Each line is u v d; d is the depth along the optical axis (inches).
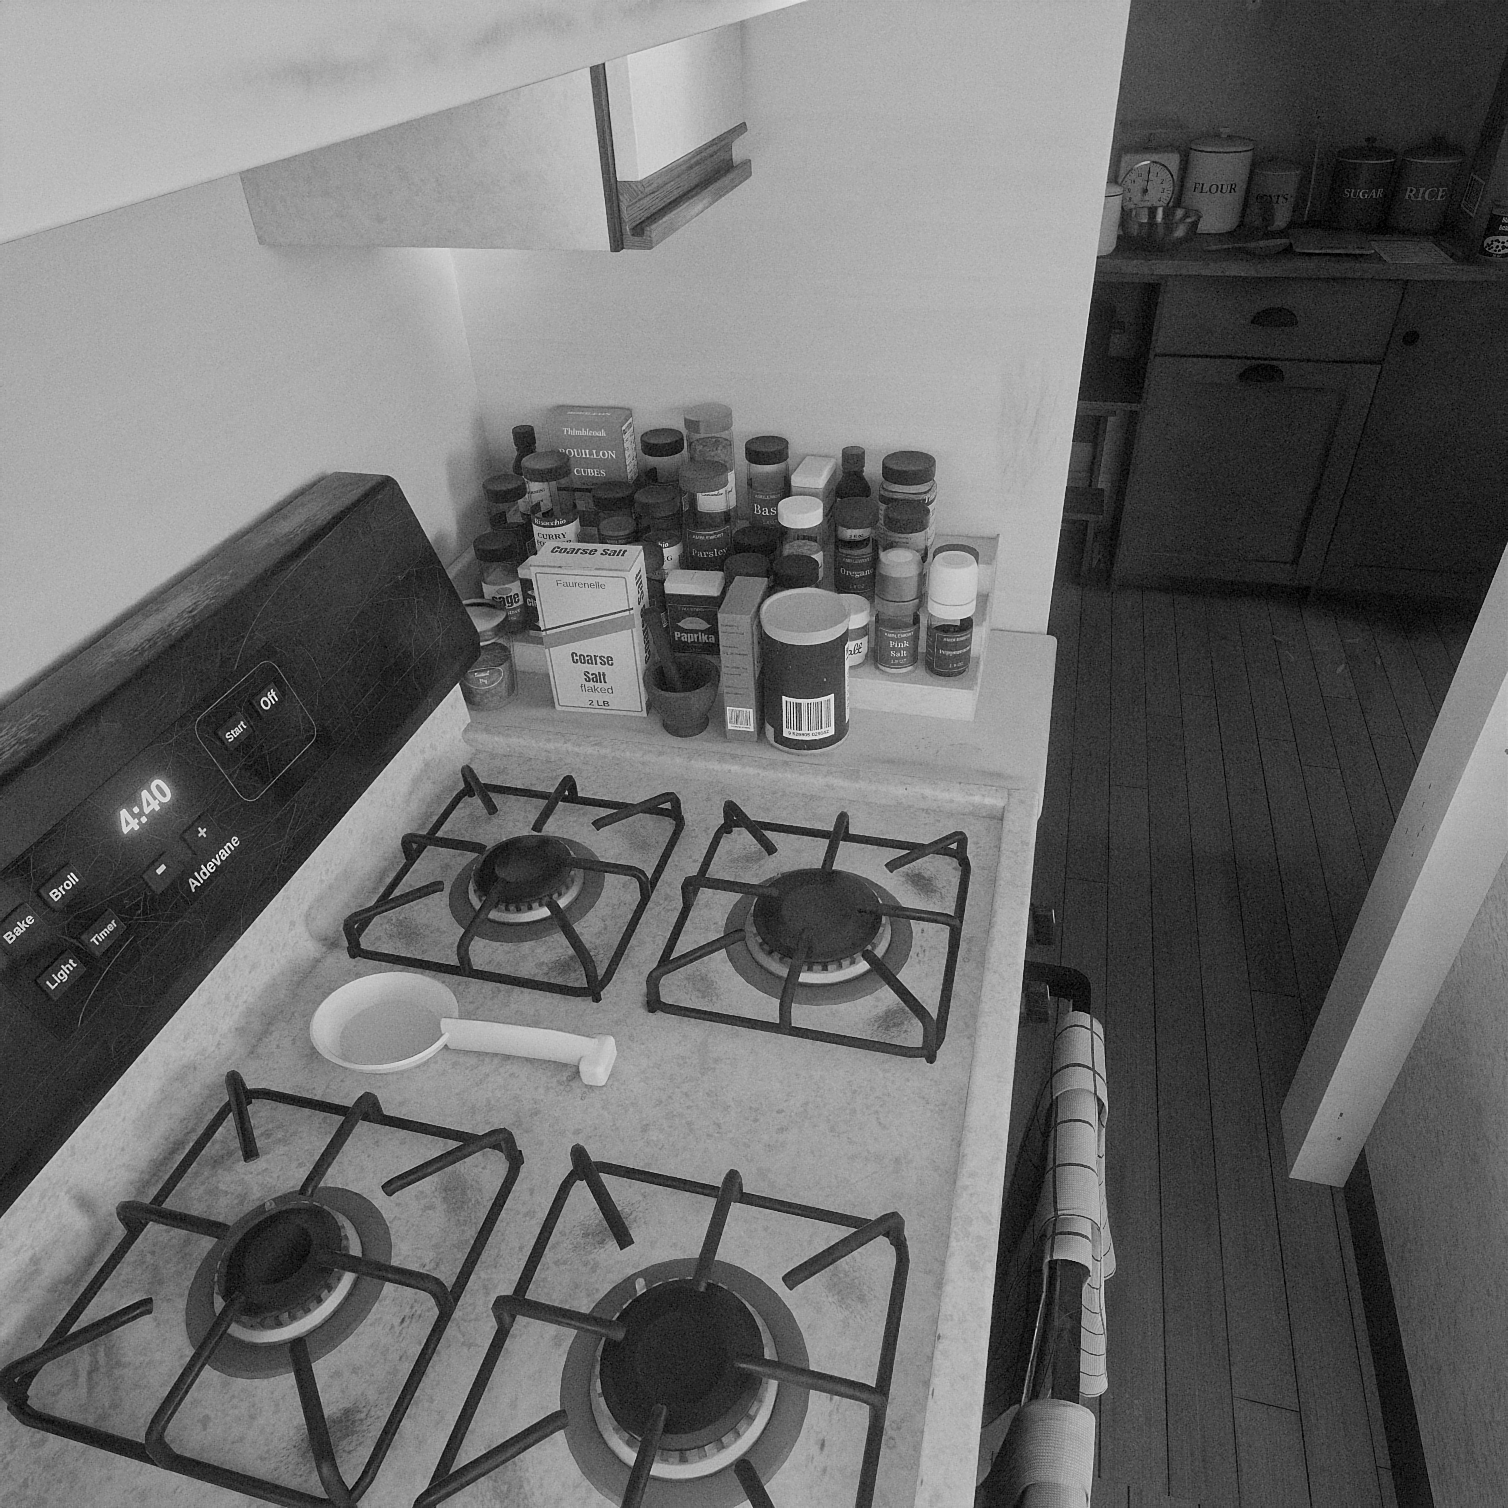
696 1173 29.15
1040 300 41.32
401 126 31.92
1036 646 48.37
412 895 35.77
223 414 34.61
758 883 37.81
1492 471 106.96
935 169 39.63
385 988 33.95
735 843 39.57
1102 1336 37.25
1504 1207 46.18
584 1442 23.96
